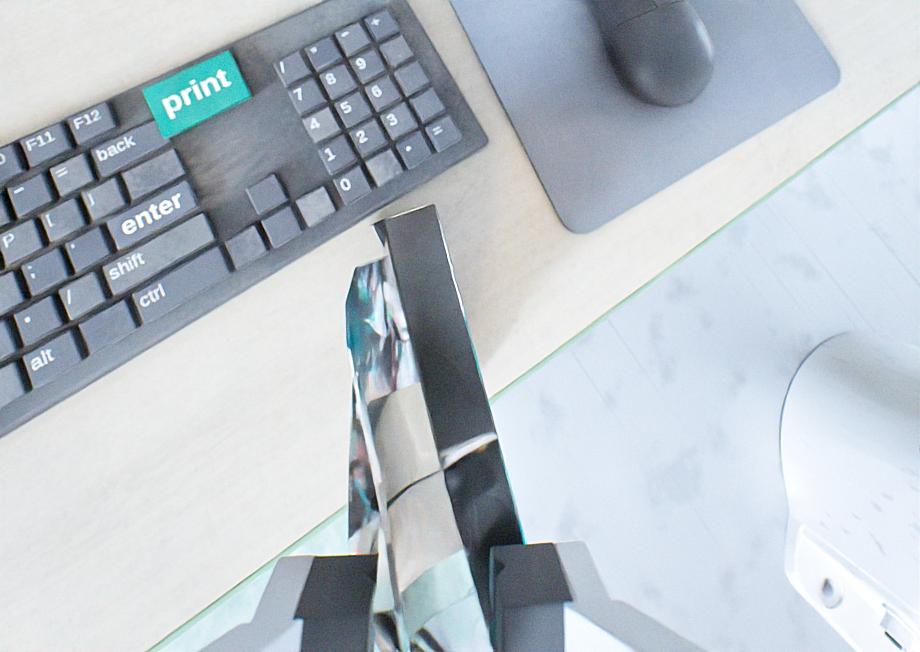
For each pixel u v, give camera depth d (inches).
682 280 15.00
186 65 12.48
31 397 10.00
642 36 13.57
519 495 12.69
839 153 17.16
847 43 16.36
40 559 9.63
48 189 10.97
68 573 9.63
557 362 13.78
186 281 10.82
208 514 10.22
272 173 11.99
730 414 14.05
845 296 15.62
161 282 10.74
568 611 2.87
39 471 10.02
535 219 13.07
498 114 13.79
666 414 13.80
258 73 12.68
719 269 15.28
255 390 10.99
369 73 12.86
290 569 3.16
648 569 12.63
